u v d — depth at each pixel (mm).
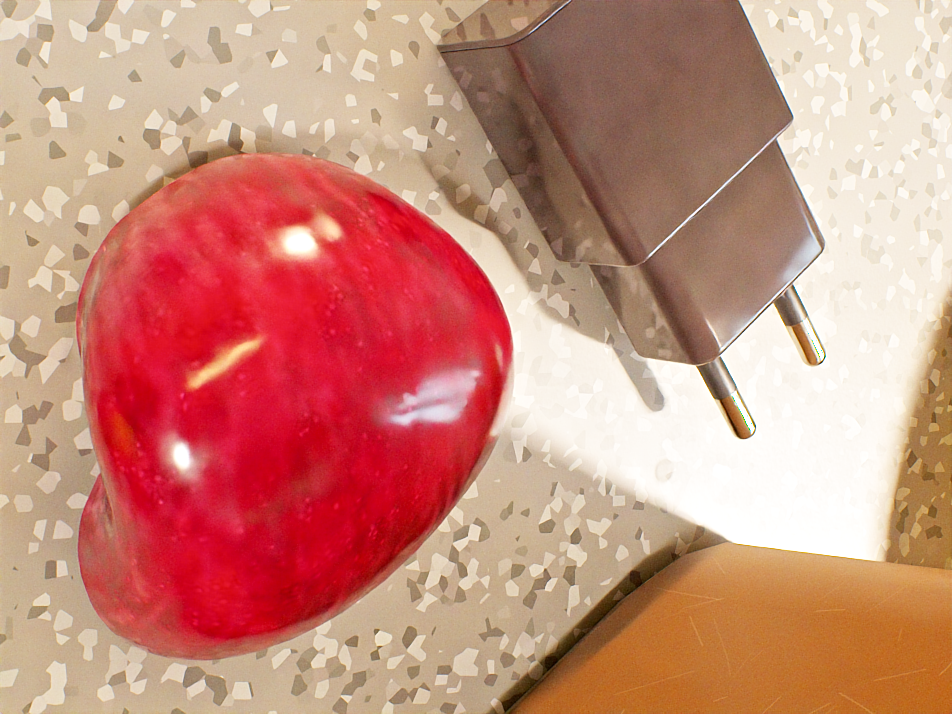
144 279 179
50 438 198
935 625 201
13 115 191
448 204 226
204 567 180
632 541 250
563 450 241
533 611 241
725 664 216
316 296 182
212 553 179
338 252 187
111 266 183
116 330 177
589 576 246
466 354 195
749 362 260
